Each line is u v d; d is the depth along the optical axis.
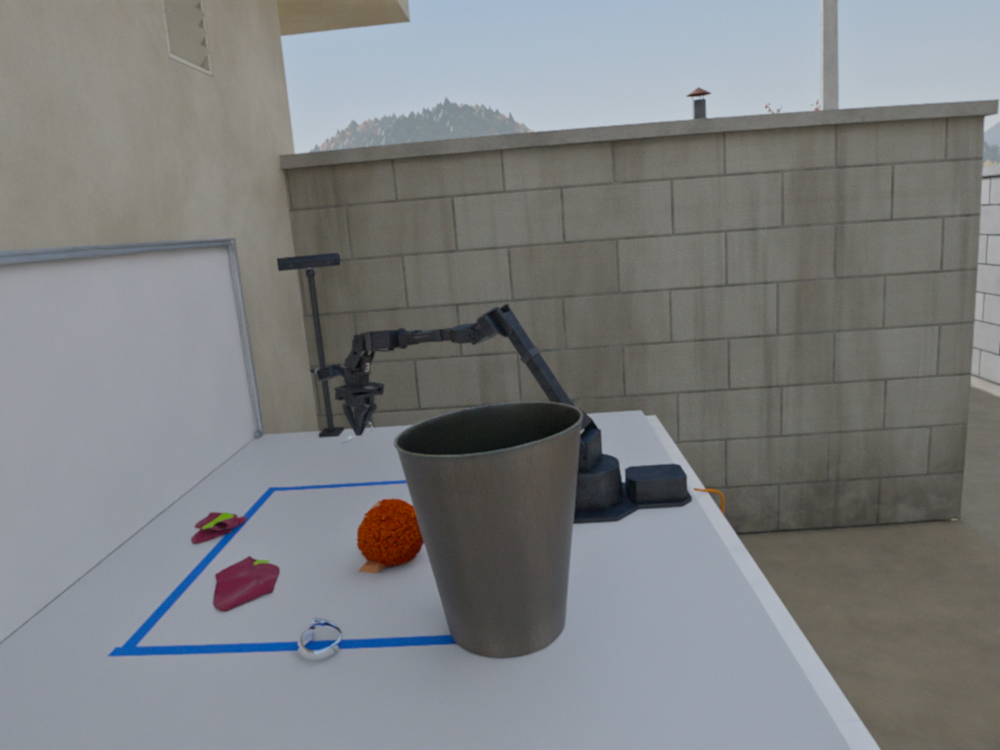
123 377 1.364
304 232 2.525
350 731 0.769
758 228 2.443
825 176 2.393
